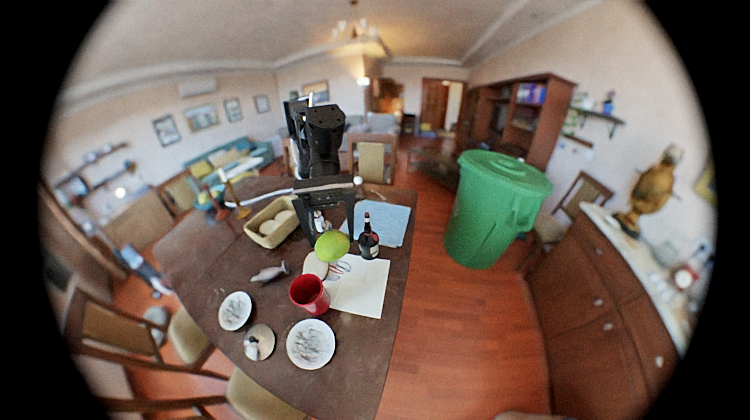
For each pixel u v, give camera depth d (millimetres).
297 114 289
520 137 1693
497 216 824
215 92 2150
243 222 620
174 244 473
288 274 428
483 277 1131
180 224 598
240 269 424
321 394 195
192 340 353
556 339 493
